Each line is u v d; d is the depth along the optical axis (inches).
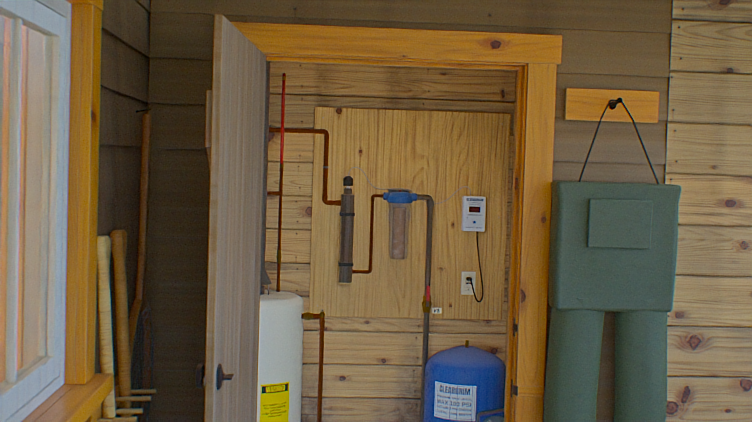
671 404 126.79
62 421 74.30
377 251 190.85
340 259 186.94
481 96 191.58
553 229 120.54
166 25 120.96
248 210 108.97
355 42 121.25
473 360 179.11
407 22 122.83
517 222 125.52
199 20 121.25
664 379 122.57
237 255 101.55
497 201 191.93
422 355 189.87
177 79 121.25
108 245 92.32
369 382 192.59
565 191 119.16
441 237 191.53
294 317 176.14
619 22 124.30
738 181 126.09
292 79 189.10
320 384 177.66
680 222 125.83
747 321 126.99
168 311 122.32
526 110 123.20
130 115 111.02
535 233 123.81
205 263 122.38
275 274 190.50
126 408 100.76
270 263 190.47
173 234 121.82
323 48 121.04
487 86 191.57
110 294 101.75
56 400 80.60
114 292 103.80
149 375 120.88
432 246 191.50
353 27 121.16
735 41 125.29
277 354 173.68
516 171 125.70
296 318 176.75
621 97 123.77
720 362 126.98
